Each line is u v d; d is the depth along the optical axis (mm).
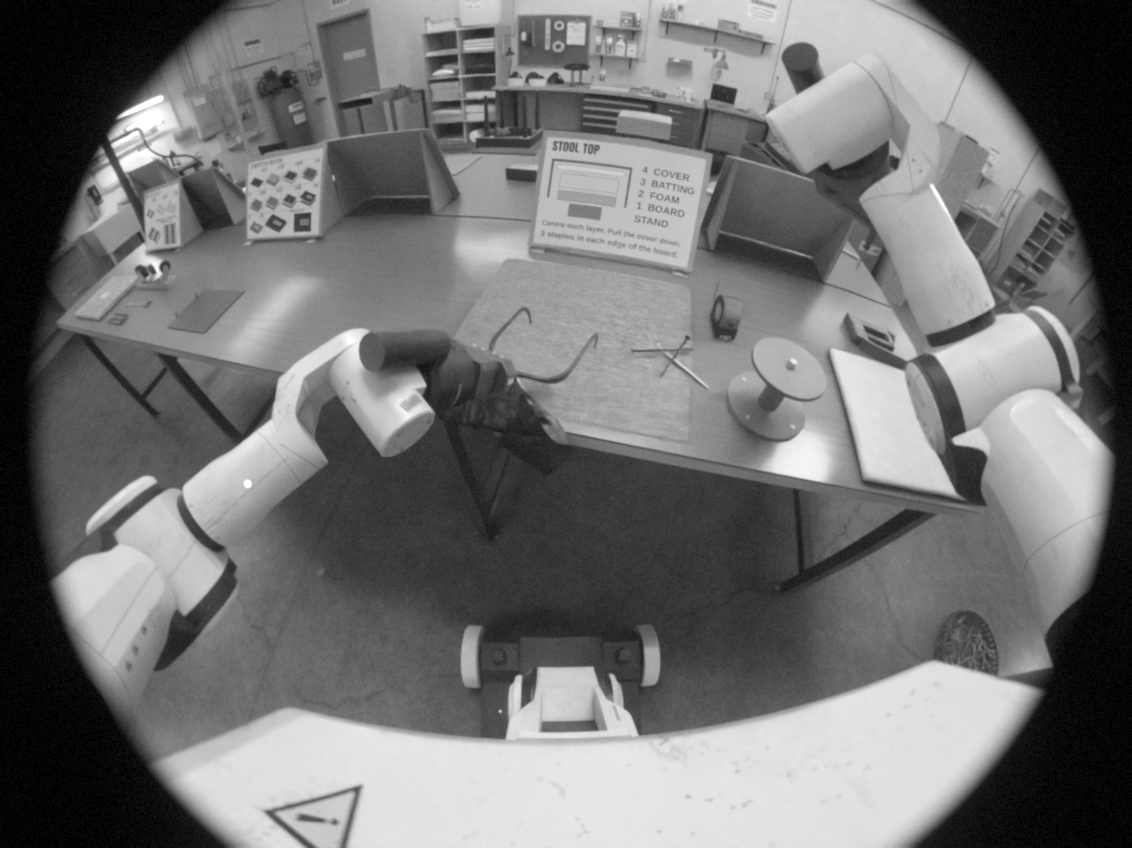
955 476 196
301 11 2929
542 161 895
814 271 1062
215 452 1512
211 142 3163
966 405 185
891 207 211
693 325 832
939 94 2462
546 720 501
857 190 287
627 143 842
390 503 1448
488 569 1324
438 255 975
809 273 1048
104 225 1971
